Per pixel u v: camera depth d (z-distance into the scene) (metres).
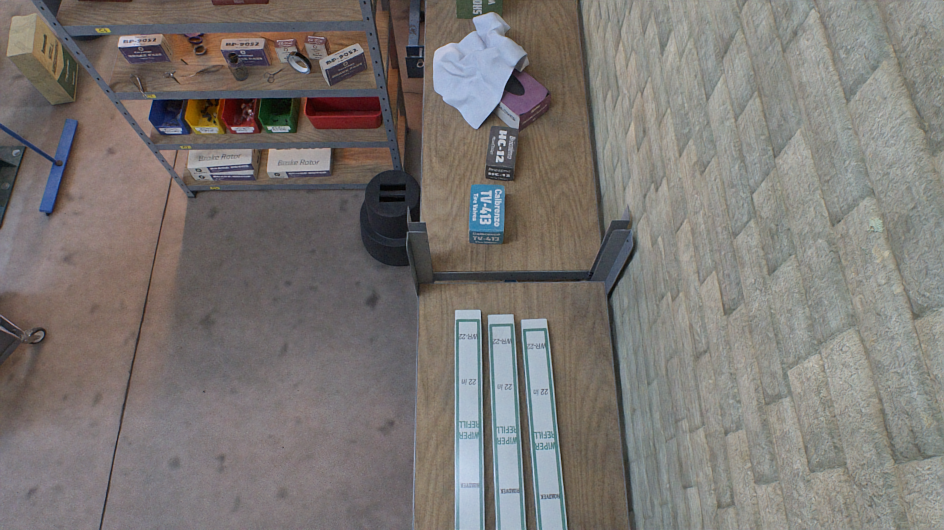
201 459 2.930
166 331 3.179
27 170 3.560
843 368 0.567
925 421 0.466
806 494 0.635
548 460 1.321
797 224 0.647
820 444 0.607
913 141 0.476
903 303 0.493
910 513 0.481
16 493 2.869
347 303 3.237
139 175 3.545
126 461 2.926
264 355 3.129
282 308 3.227
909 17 0.478
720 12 0.837
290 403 3.034
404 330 3.179
